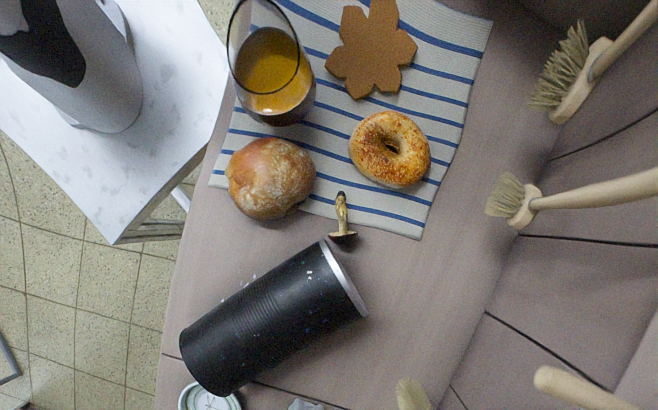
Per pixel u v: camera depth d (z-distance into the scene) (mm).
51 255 1146
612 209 238
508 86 322
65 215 1081
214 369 382
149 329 1324
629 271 213
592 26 292
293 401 513
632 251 212
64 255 1151
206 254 415
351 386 504
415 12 292
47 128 463
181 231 809
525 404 314
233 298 377
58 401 1459
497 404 362
